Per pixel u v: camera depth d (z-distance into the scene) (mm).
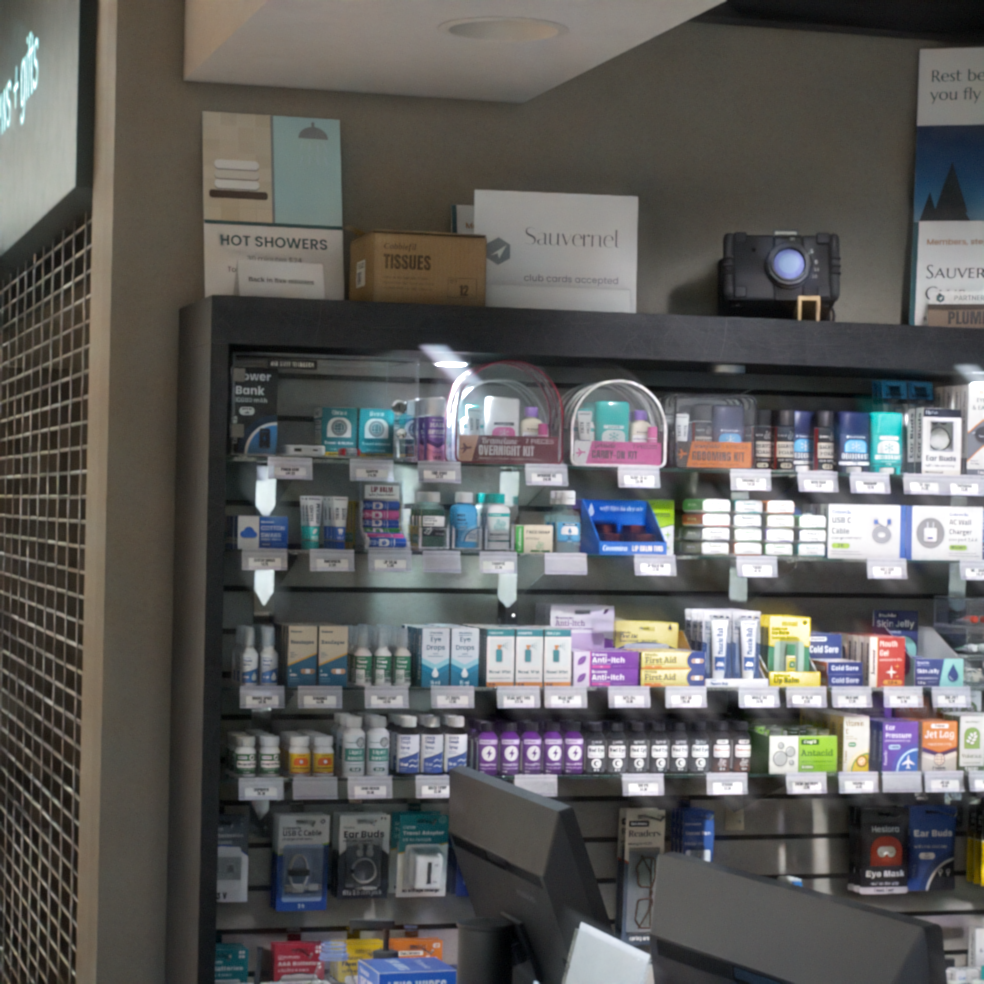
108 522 4504
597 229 4571
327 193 4582
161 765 4530
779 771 4529
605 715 4748
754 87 4845
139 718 4519
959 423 4624
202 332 4297
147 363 4524
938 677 4614
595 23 3932
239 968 4461
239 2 4028
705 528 4490
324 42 4140
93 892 4554
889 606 4894
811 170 4877
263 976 4557
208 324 4242
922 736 4603
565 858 3342
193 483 4351
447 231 4677
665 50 4795
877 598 4888
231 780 4236
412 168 4658
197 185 4549
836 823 4863
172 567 4535
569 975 2869
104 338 4574
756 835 4831
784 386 4834
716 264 4823
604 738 4443
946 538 4617
